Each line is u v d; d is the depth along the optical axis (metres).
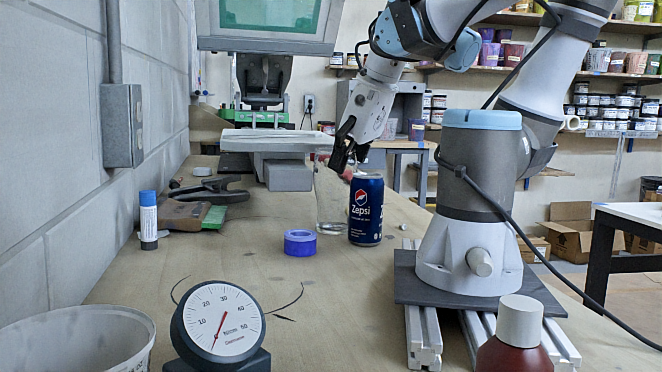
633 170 3.965
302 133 1.176
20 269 0.402
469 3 0.560
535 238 3.619
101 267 0.650
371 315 0.559
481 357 0.311
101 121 0.648
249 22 1.344
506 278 0.537
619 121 3.425
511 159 0.535
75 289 0.542
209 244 0.799
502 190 0.537
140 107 0.694
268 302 0.584
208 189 1.063
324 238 0.857
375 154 2.863
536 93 0.604
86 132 0.583
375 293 0.623
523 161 0.568
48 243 0.464
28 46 0.418
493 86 3.579
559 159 3.806
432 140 3.561
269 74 1.593
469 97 3.557
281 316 0.547
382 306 0.585
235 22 1.339
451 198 0.551
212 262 0.715
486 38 3.345
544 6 0.534
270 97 1.682
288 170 0.851
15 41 0.393
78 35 0.553
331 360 0.461
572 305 0.608
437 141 3.570
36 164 0.435
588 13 0.560
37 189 0.437
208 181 1.076
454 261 0.542
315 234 0.771
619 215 1.826
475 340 0.450
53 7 0.476
